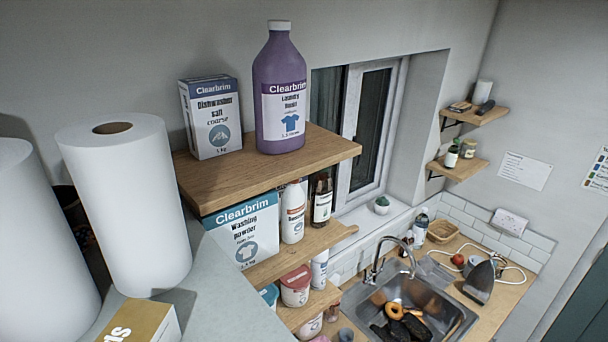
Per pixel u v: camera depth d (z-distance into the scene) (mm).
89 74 589
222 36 717
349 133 1466
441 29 1265
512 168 1649
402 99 1631
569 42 1334
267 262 825
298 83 690
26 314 331
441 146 1723
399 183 1814
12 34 506
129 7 587
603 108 1316
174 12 637
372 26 1010
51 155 603
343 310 1483
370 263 1740
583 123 1378
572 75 1358
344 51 976
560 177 1502
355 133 1524
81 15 549
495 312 1503
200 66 713
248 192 624
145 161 356
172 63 673
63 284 353
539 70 1439
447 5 1225
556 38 1362
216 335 393
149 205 379
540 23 1388
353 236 1568
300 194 823
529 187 1617
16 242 301
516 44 1476
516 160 1623
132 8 590
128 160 342
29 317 334
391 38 1093
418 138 1628
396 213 1743
